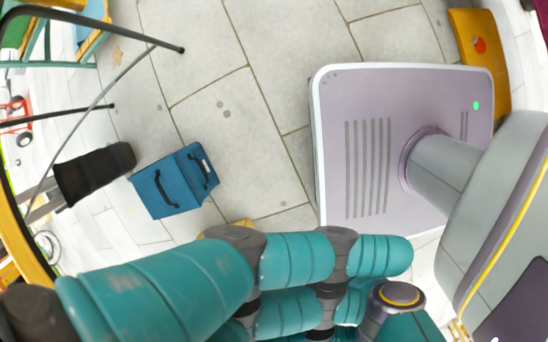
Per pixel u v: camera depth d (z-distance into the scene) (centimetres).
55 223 110.9
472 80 39.4
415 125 43.3
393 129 43.8
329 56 67.9
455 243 15.6
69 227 105.2
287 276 7.0
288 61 69.1
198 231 86.2
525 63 56.6
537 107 60.5
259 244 7.1
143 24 67.7
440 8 59.3
